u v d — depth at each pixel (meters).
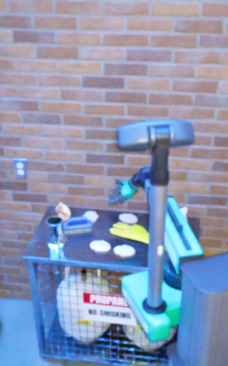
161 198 1.440
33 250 2.281
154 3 2.046
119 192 2.432
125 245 2.293
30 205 2.665
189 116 2.268
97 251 2.271
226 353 1.604
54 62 2.243
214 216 2.513
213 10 2.023
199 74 2.162
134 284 1.782
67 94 2.309
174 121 1.398
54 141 2.445
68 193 2.584
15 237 2.792
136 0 2.055
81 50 2.195
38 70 2.274
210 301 1.454
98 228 2.438
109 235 2.384
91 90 2.281
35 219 2.703
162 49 2.137
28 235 2.767
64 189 2.577
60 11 2.124
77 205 2.616
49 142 2.453
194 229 2.424
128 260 2.210
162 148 1.354
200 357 1.576
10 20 2.180
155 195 1.438
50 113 2.375
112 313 2.343
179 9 2.042
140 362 2.539
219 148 2.323
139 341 2.535
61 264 2.246
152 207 1.465
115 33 2.134
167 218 1.887
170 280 1.767
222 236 2.563
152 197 1.449
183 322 1.600
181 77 2.185
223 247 2.599
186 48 2.119
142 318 1.670
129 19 2.096
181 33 2.091
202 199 2.473
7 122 2.437
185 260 1.686
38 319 2.448
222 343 1.569
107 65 2.209
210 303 1.458
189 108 2.249
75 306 2.492
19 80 2.314
